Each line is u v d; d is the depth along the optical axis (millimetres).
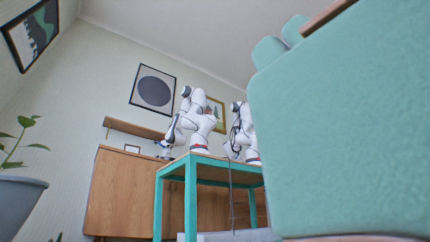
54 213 1085
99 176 1047
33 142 1184
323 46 269
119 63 2040
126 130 1700
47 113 1329
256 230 1032
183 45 2530
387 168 159
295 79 302
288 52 336
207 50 2627
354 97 210
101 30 2060
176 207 1270
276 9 2067
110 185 1066
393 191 150
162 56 2533
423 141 144
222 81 3127
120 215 1014
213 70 2973
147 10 2022
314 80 270
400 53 175
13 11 965
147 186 1218
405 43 174
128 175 1171
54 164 1217
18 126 1165
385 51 188
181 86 2499
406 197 142
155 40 2420
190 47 2567
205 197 1454
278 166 281
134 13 2033
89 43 1879
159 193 1134
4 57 1015
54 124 1335
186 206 802
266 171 298
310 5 1981
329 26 266
